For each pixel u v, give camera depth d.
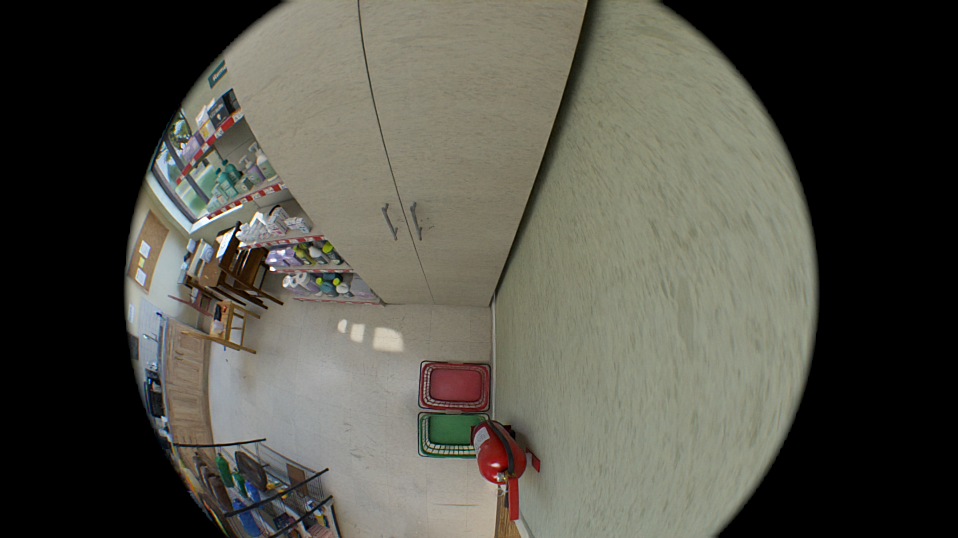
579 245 0.386
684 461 0.088
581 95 0.277
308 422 1.212
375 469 1.139
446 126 0.384
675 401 0.135
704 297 0.120
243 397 1.150
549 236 0.545
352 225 0.706
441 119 0.366
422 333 1.575
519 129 0.385
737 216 0.070
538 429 0.517
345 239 0.787
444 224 0.726
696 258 0.129
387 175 0.511
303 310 1.574
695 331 0.128
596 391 0.294
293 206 0.933
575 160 0.366
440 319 1.623
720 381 0.084
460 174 0.522
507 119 0.364
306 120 0.293
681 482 0.075
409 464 1.187
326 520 0.727
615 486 0.171
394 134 0.393
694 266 0.133
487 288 1.265
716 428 0.069
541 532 0.300
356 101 0.291
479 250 0.882
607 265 0.296
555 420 0.425
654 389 0.172
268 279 1.664
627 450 0.183
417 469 1.176
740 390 0.057
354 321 1.575
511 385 0.896
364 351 1.492
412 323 1.599
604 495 0.182
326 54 0.155
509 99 0.316
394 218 0.687
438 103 0.328
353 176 0.497
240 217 1.032
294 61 0.131
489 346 1.562
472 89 0.298
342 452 1.159
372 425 1.282
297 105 0.244
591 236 0.340
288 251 1.086
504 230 0.751
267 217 0.801
